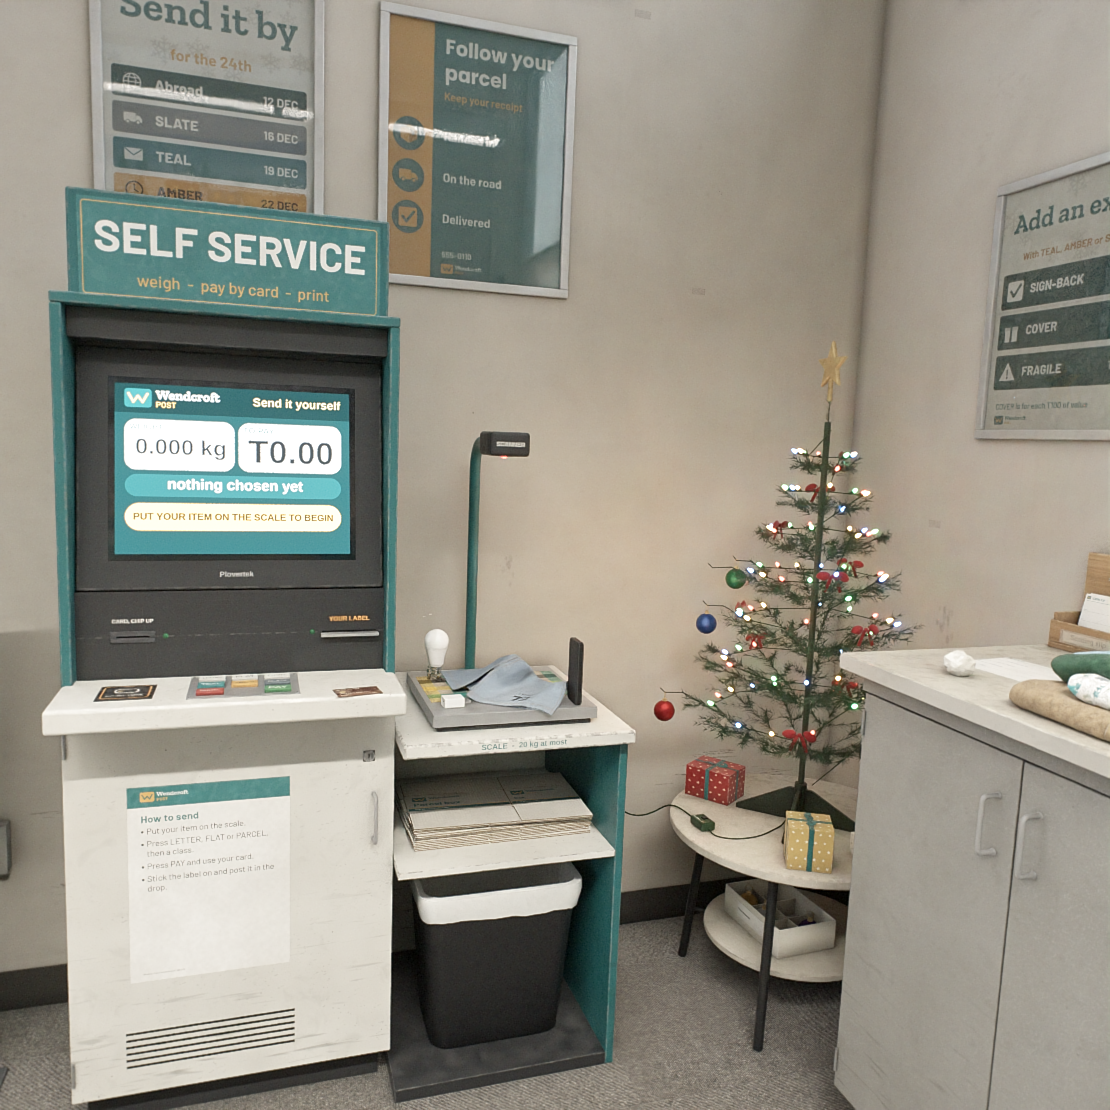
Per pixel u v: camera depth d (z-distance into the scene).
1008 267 2.160
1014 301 2.143
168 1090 1.900
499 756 2.481
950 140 2.341
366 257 1.947
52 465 2.082
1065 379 2.009
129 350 1.769
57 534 1.672
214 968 1.847
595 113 2.362
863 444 2.680
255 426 1.837
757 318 2.582
